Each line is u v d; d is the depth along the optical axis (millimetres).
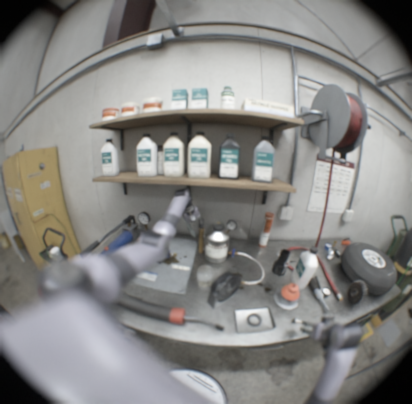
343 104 338
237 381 522
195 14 941
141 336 874
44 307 53
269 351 743
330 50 427
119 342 59
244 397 375
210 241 713
